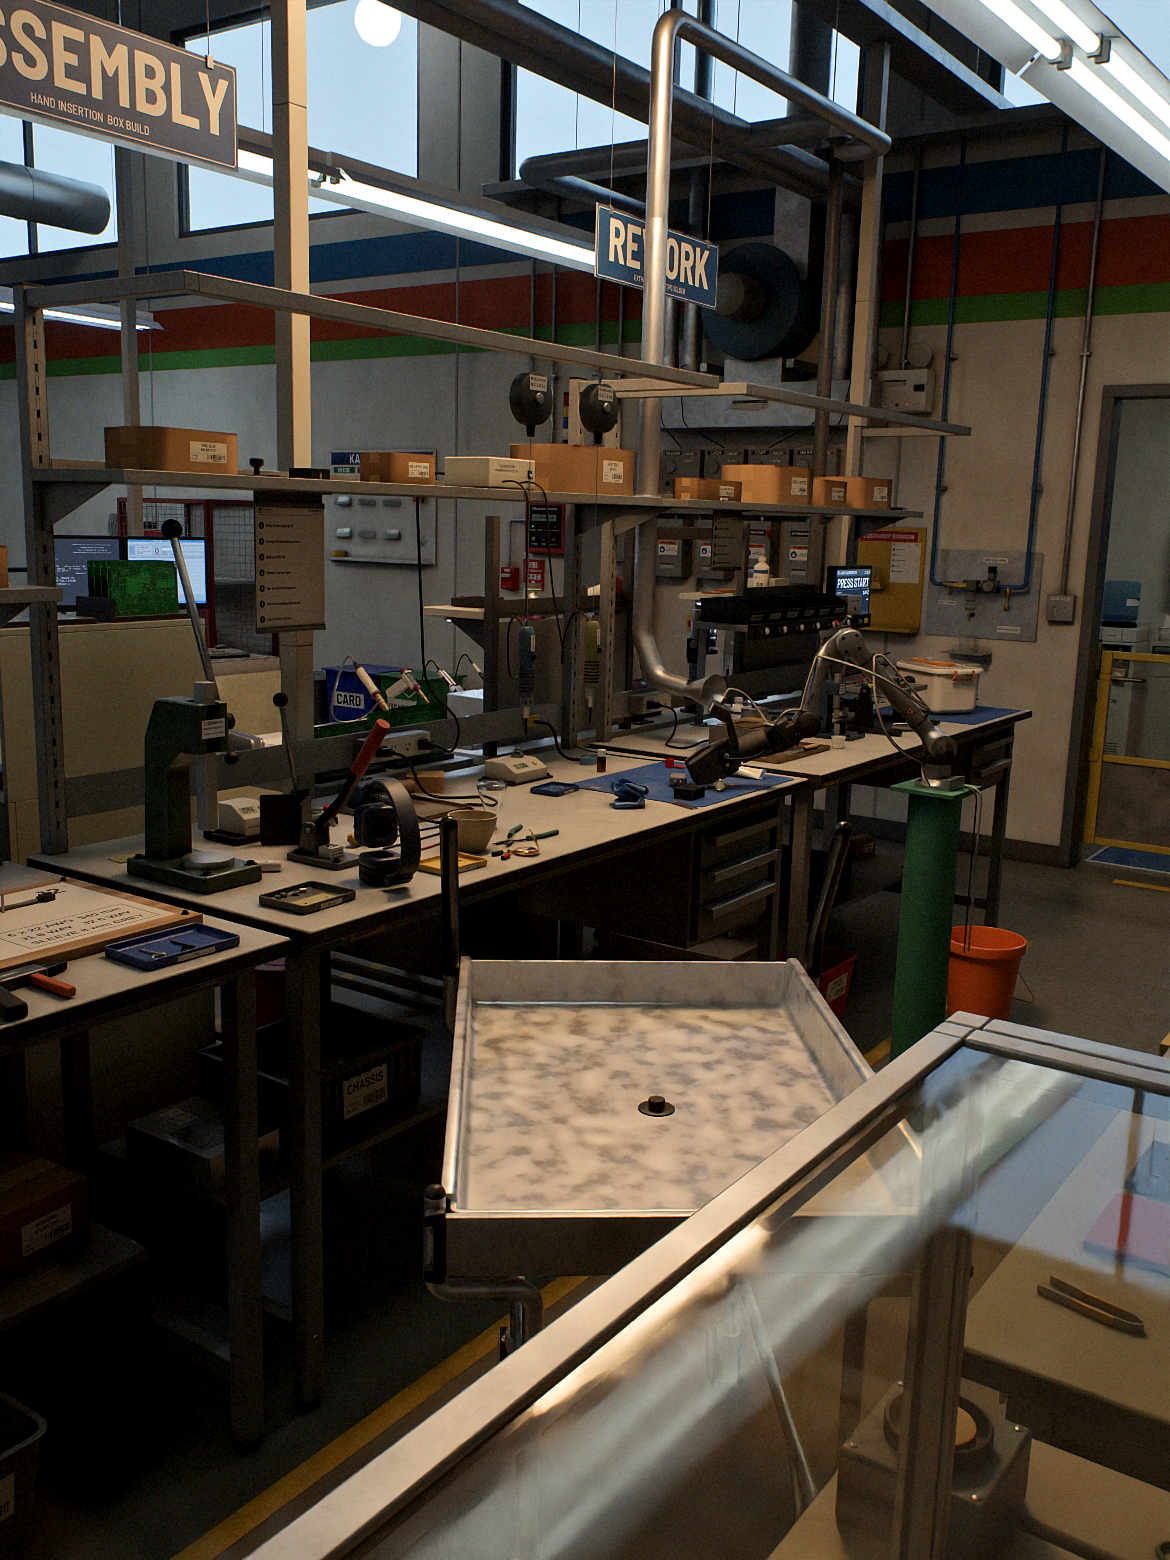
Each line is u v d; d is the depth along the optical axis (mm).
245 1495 2226
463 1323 2716
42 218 9406
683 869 3360
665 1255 492
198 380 9460
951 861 3473
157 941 2120
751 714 4304
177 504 9764
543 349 2983
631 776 3605
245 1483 2253
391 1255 2958
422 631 3417
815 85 6441
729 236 7056
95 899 2285
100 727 3159
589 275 7563
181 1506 2197
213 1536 2134
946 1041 705
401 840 2401
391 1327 2696
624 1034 2360
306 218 3057
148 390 9768
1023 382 6328
